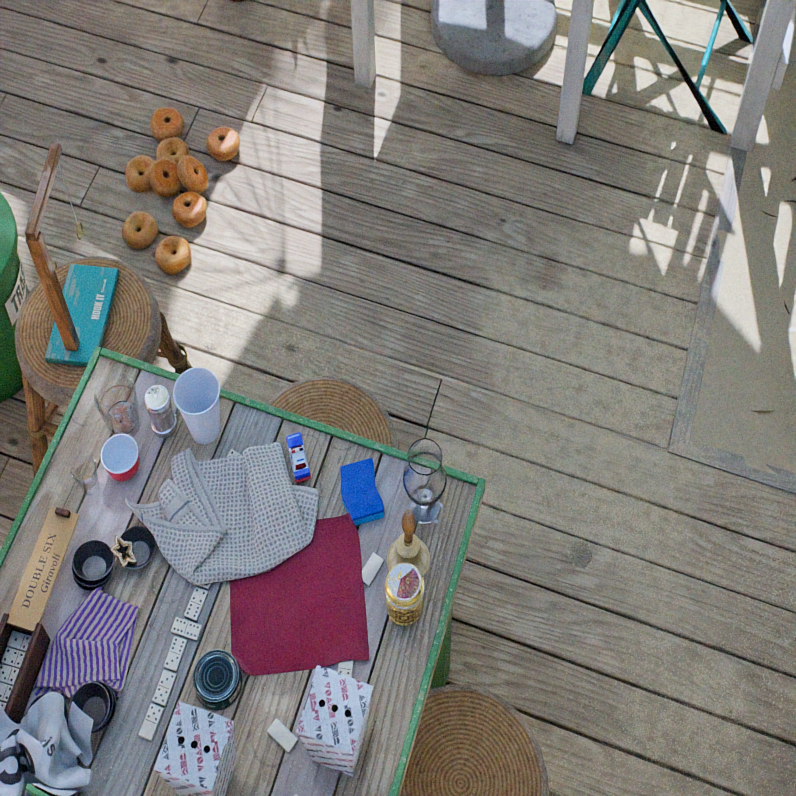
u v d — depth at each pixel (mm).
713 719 2866
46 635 2159
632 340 3354
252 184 3625
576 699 2893
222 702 2099
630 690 2901
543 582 3031
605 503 3128
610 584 3026
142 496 2315
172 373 2430
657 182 3608
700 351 3334
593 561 3055
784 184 3600
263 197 3602
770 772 2808
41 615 2144
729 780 2801
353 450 2354
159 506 2301
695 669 2922
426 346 3355
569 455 3193
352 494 2279
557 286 3441
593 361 3325
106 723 2105
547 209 3569
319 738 1938
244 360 3341
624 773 2811
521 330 3375
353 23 3619
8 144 3710
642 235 3518
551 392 3282
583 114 3733
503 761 2360
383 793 2053
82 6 3977
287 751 2078
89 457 2355
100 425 2387
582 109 3742
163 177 3568
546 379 3301
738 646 2948
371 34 3660
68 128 3736
